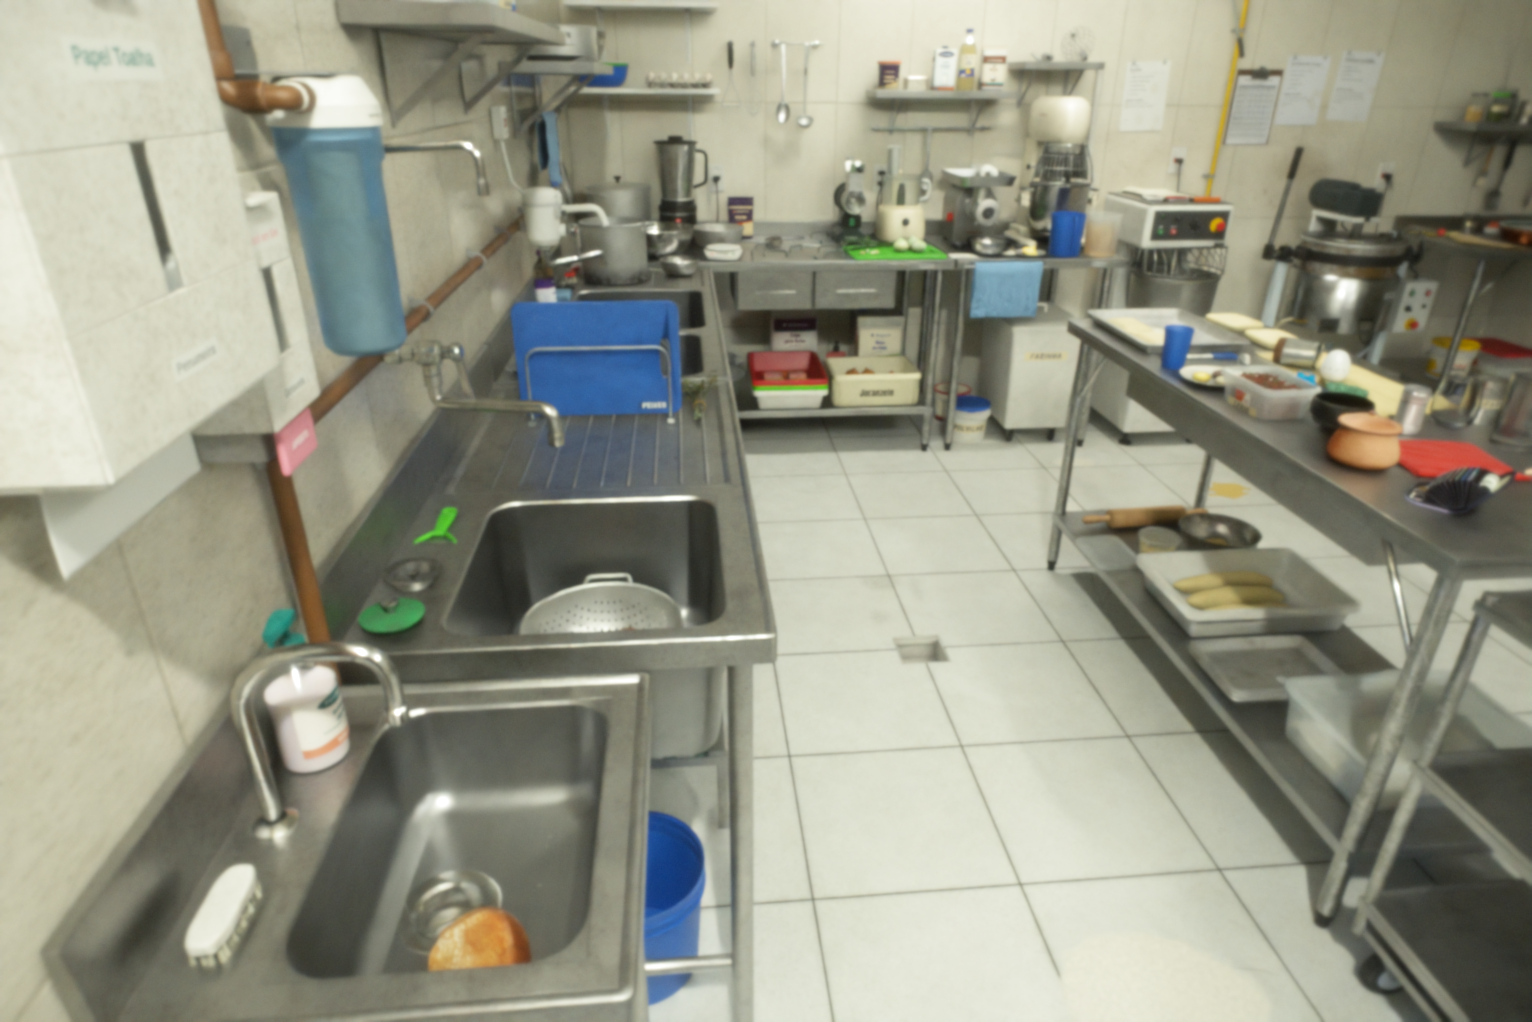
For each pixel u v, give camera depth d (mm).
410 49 1690
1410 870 2001
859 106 4180
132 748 790
